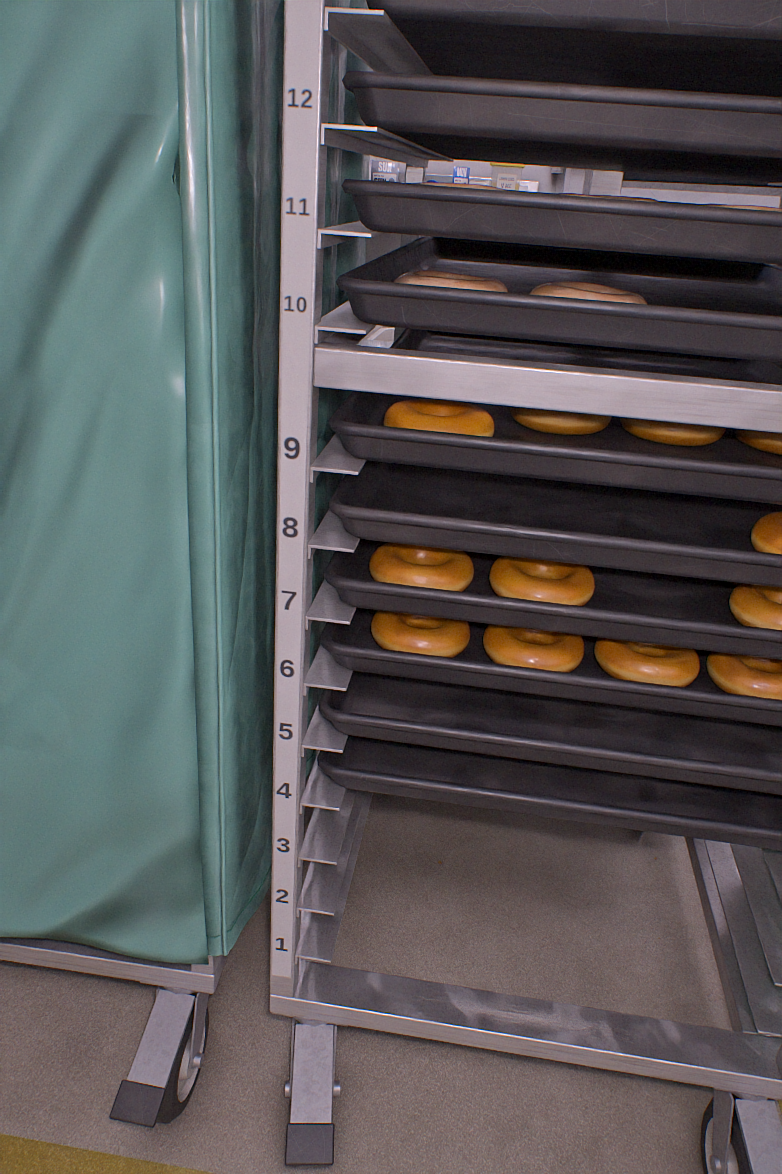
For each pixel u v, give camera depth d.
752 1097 0.852
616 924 1.244
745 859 0.932
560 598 0.707
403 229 0.586
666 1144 0.959
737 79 0.696
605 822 0.767
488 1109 0.981
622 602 0.755
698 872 1.097
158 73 0.531
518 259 1.174
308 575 0.690
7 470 0.648
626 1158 0.942
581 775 0.836
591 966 1.173
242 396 0.673
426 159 1.122
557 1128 0.967
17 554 0.679
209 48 0.538
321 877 0.866
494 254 1.176
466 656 0.777
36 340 0.606
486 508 0.766
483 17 0.533
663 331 0.589
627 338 0.596
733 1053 0.857
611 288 0.662
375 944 1.182
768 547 0.680
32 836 0.807
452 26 0.557
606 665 0.751
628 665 0.735
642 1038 0.865
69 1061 0.999
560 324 0.596
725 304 0.891
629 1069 0.854
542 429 0.761
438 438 0.635
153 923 0.826
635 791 0.819
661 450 0.744
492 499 0.789
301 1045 0.885
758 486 0.626
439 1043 1.053
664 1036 0.869
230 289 0.621
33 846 0.812
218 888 0.823
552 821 1.438
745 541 0.735
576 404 0.599
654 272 1.156
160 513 0.653
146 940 0.837
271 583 0.831
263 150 0.678
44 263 0.584
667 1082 1.026
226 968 1.130
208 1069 1.002
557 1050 0.857
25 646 0.715
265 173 0.691
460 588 0.730
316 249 0.582
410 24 0.562
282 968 0.862
